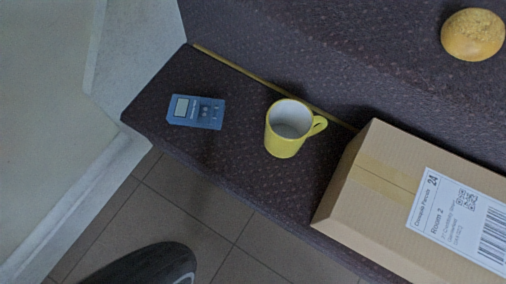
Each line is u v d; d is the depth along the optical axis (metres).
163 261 0.246
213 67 0.612
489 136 0.395
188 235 0.683
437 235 0.373
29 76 0.388
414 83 0.370
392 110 0.458
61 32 0.395
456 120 0.403
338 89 0.490
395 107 0.449
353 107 0.508
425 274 0.376
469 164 0.409
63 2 0.376
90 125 0.541
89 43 0.443
